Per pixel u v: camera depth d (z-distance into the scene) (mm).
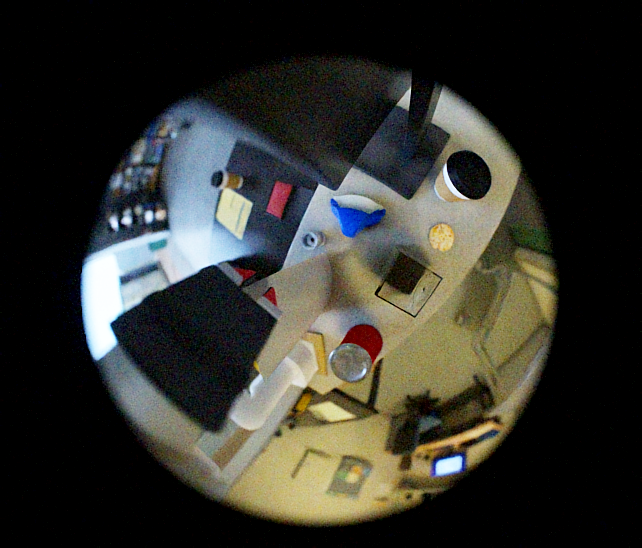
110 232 1238
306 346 419
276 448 1075
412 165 167
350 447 1339
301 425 1209
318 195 267
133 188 1933
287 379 340
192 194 1933
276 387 306
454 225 185
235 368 55
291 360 361
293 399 437
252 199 419
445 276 223
